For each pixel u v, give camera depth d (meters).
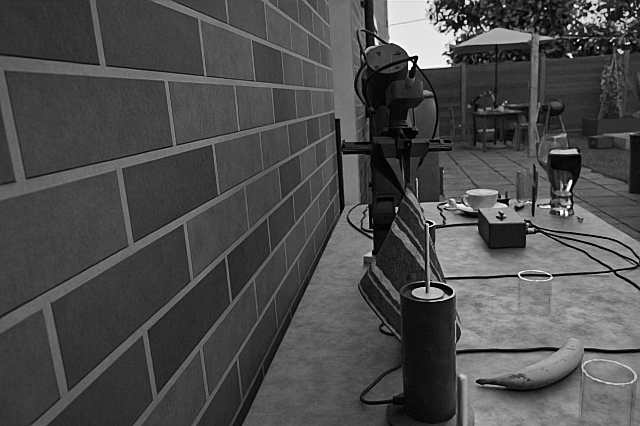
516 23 12.217
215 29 0.659
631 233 3.934
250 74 0.811
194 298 0.567
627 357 0.681
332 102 1.831
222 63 0.682
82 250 0.371
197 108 0.592
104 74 0.405
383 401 0.588
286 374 0.695
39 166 0.329
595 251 1.118
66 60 0.359
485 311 0.851
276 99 0.981
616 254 1.090
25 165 0.316
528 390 0.622
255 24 0.849
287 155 1.064
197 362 0.570
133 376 0.435
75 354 0.359
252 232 0.796
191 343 0.556
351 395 0.635
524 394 0.614
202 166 0.602
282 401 0.632
